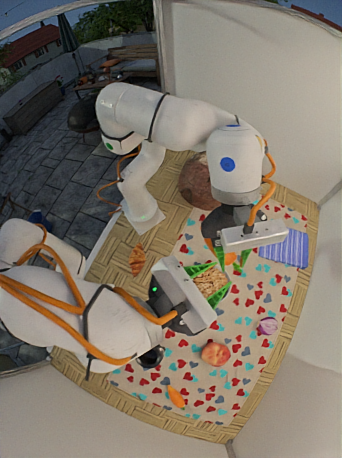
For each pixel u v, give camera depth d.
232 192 0.243
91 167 1.912
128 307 0.167
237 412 0.475
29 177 1.938
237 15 0.216
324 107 0.366
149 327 0.205
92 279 0.681
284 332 0.581
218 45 0.347
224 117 0.246
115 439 0.316
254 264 0.679
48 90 2.253
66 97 2.799
